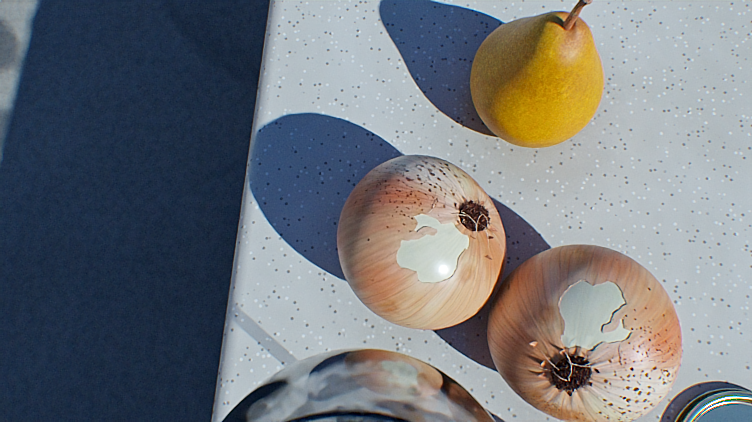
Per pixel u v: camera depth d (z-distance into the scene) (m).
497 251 0.269
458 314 0.266
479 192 0.275
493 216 0.274
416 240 0.249
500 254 0.272
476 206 0.264
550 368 0.250
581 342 0.243
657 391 0.246
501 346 0.269
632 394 0.243
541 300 0.254
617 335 0.239
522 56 0.283
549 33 0.270
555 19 0.271
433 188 0.259
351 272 0.265
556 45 0.269
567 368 0.245
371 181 0.269
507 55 0.293
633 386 0.242
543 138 0.308
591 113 0.308
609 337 0.240
